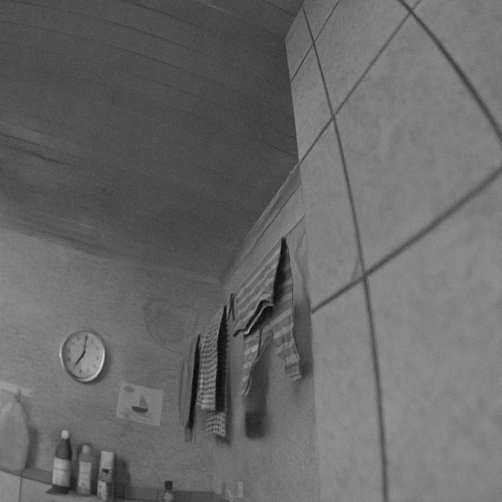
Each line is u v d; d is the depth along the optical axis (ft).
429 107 0.711
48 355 3.723
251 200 3.822
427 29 0.737
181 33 2.136
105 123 2.816
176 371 4.550
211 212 4.022
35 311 3.865
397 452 0.599
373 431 0.690
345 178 1.055
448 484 0.452
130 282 4.806
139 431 3.905
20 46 1.975
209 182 3.565
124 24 2.021
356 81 1.079
